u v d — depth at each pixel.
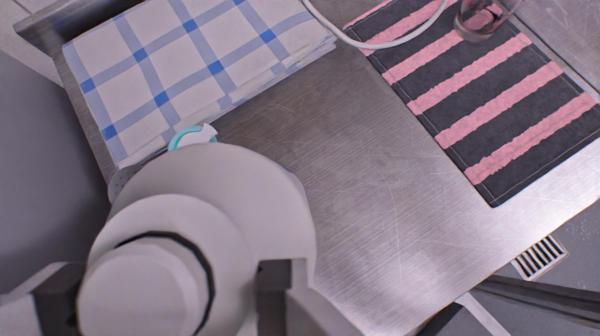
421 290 0.338
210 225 0.085
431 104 0.394
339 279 0.348
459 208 0.358
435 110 0.391
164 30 0.433
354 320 0.335
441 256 0.346
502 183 0.359
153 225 0.085
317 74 0.423
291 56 0.404
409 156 0.380
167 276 0.066
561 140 0.367
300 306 0.070
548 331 1.077
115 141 0.390
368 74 0.416
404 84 0.405
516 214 0.351
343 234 0.361
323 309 0.069
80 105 0.442
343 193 0.375
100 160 0.415
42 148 0.394
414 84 0.404
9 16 0.410
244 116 0.415
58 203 0.363
